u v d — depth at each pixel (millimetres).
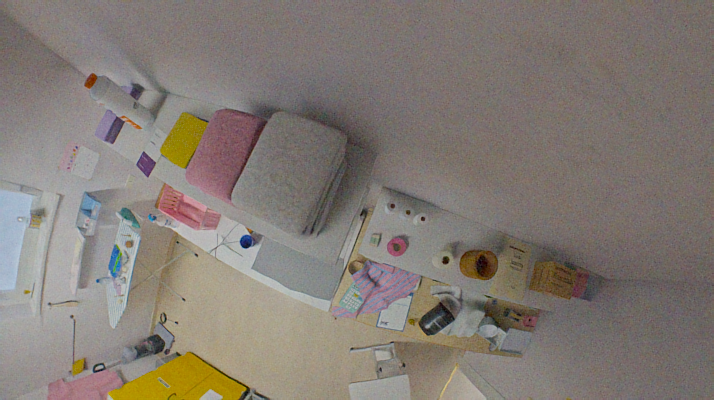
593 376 510
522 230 638
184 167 512
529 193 412
